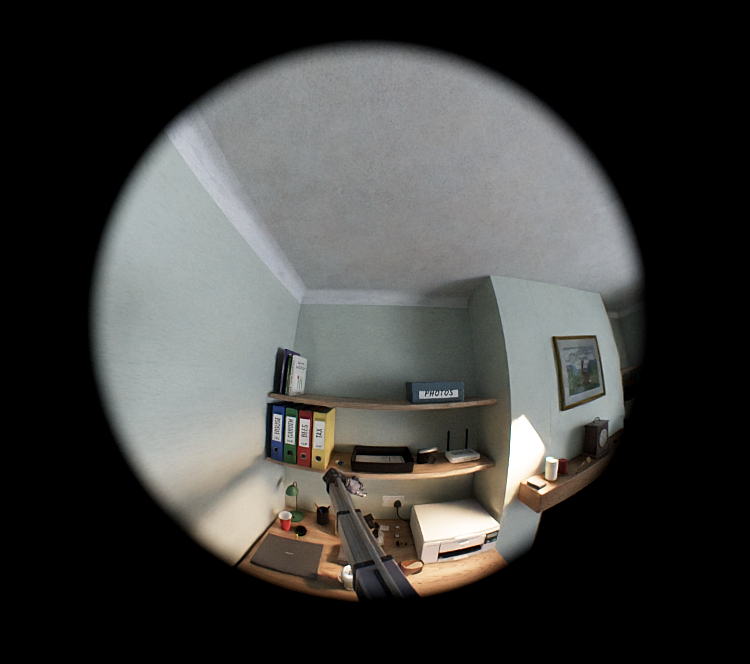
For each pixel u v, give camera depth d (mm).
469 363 1133
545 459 561
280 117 284
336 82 215
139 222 204
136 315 237
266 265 854
